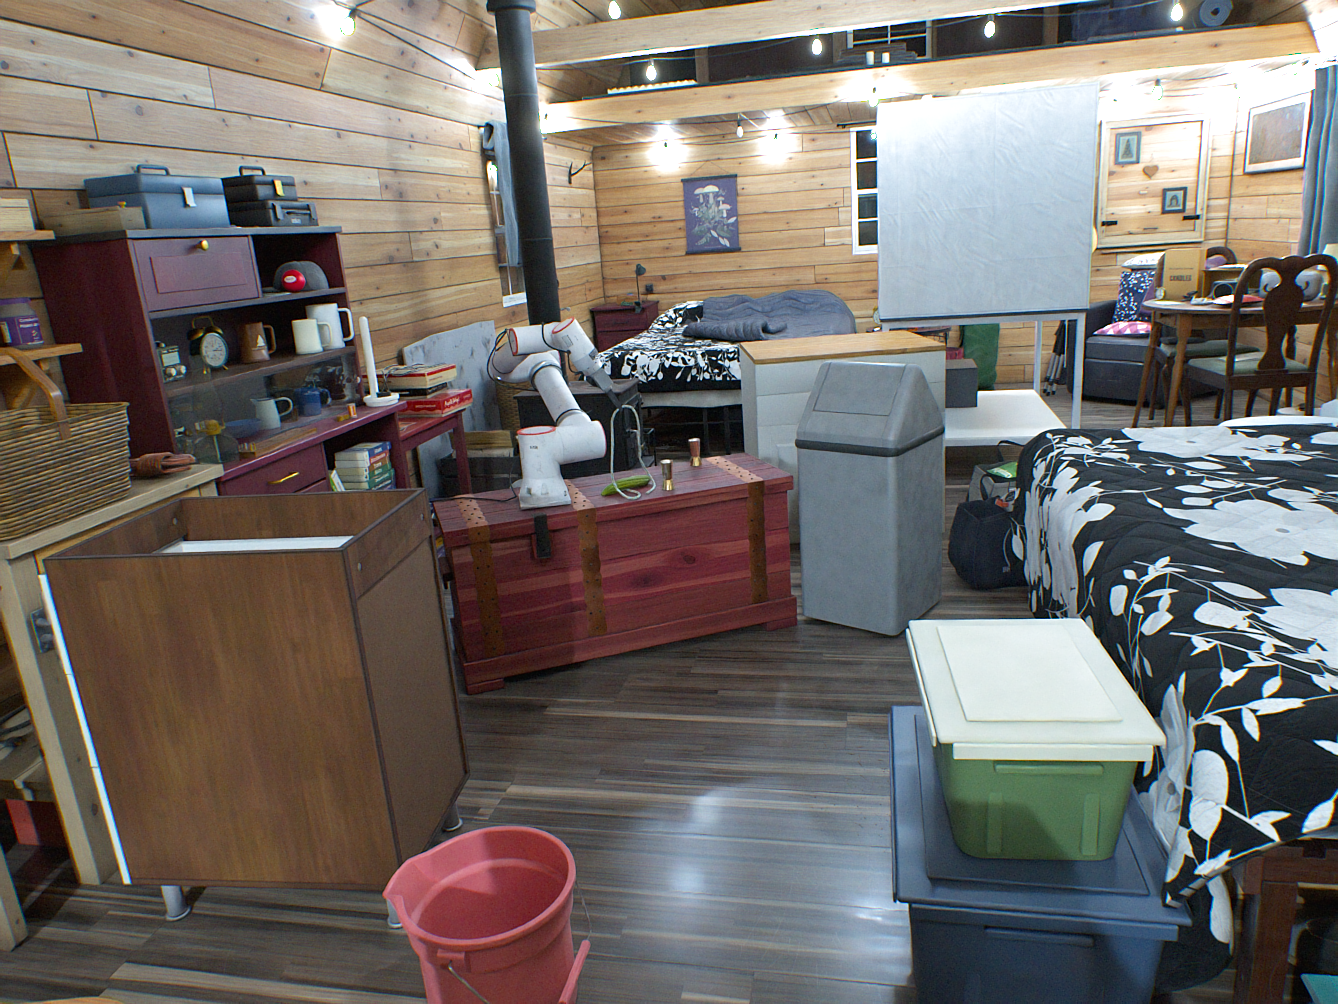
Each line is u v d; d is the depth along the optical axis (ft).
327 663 5.469
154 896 6.545
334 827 5.801
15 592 6.077
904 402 9.185
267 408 10.065
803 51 22.092
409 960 5.777
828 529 9.791
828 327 18.444
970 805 4.568
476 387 16.514
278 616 5.419
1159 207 21.467
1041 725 4.422
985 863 4.646
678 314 22.544
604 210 24.159
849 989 5.307
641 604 9.547
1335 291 13.637
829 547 9.843
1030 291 14.003
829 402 9.662
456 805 7.049
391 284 13.918
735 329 18.265
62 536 6.332
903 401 9.189
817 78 18.397
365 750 5.610
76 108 8.429
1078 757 4.291
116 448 6.794
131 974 5.830
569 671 9.500
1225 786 4.199
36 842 7.240
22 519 6.068
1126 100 20.997
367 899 6.354
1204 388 19.712
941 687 4.848
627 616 9.529
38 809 7.130
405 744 6.029
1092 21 17.940
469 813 7.238
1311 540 6.255
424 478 14.587
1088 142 13.272
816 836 6.655
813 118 21.066
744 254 23.734
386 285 13.776
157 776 5.857
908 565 9.650
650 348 18.589
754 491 9.586
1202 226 21.300
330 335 10.617
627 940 5.806
